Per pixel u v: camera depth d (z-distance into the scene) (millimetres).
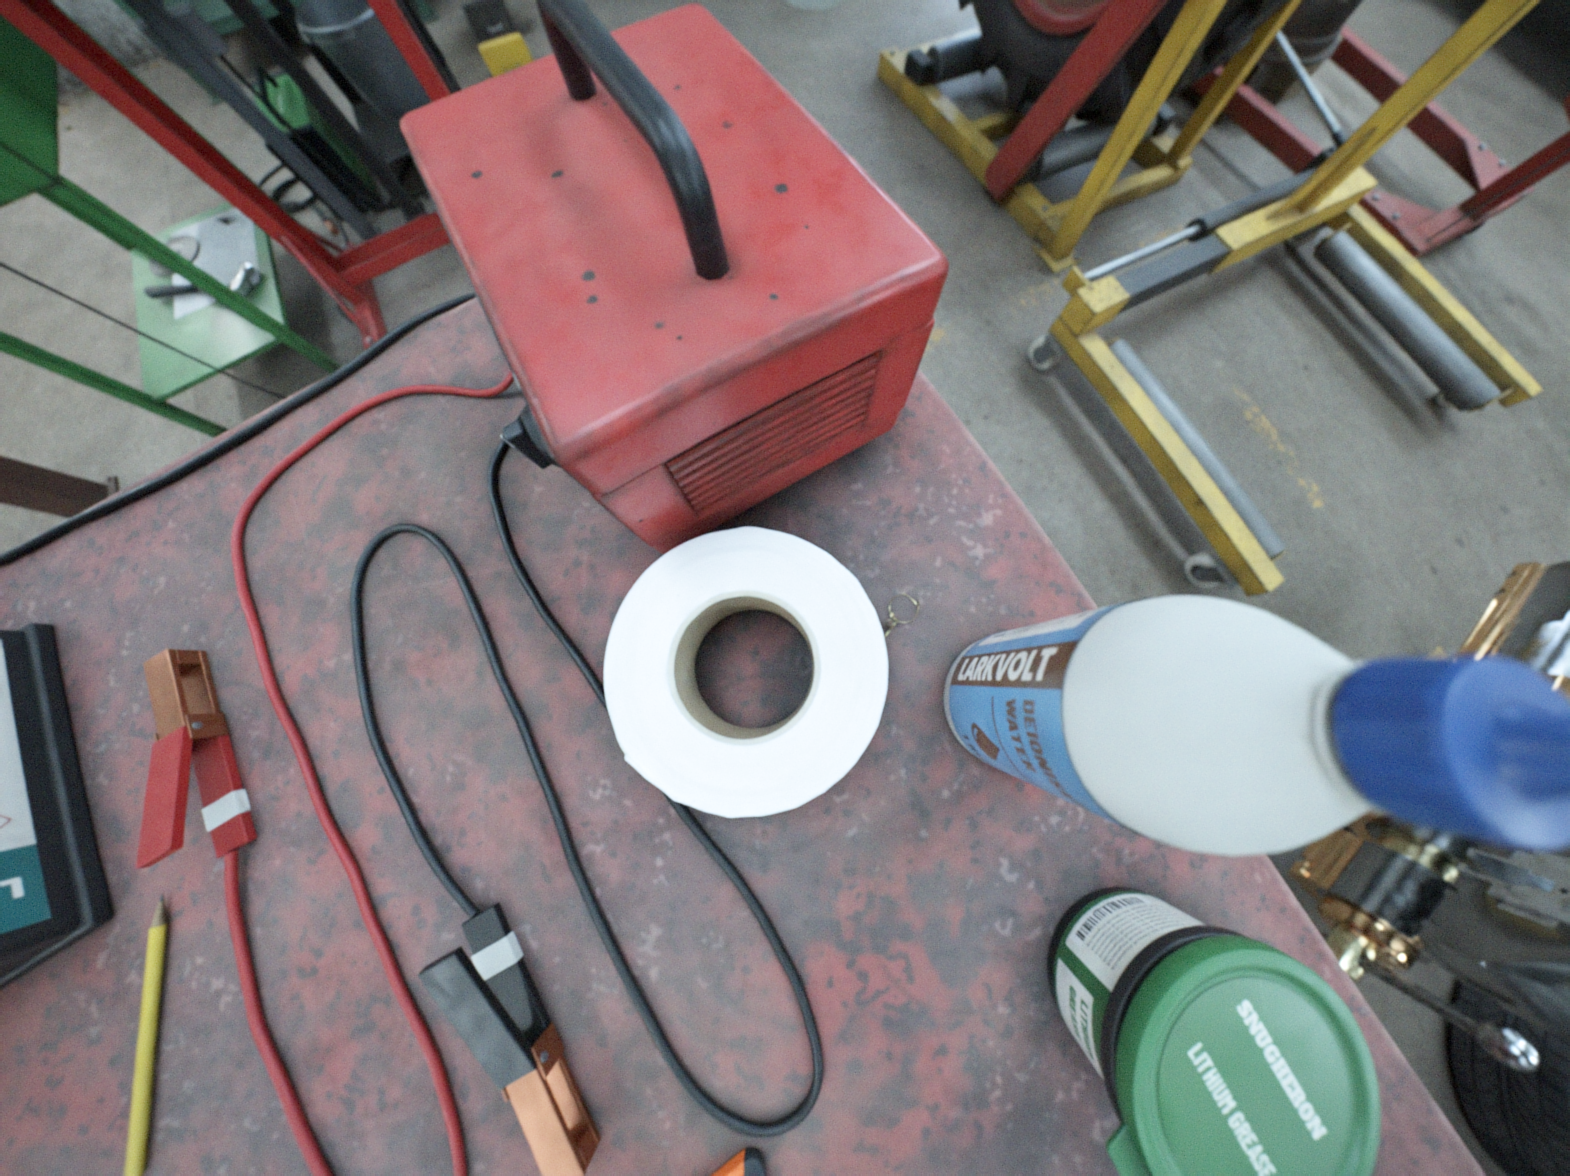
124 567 297
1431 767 67
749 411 193
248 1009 229
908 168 1566
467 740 272
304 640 285
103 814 257
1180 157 1485
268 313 1192
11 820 229
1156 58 943
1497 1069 840
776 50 1739
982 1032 236
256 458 318
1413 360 1285
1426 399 1359
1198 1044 164
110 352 1383
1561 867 591
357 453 319
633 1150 221
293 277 1453
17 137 708
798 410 215
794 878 256
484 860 256
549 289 171
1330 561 1220
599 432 157
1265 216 1177
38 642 274
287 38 1799
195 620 288
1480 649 897
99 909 238
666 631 235
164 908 243
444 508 308
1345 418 1336
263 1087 224
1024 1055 233
